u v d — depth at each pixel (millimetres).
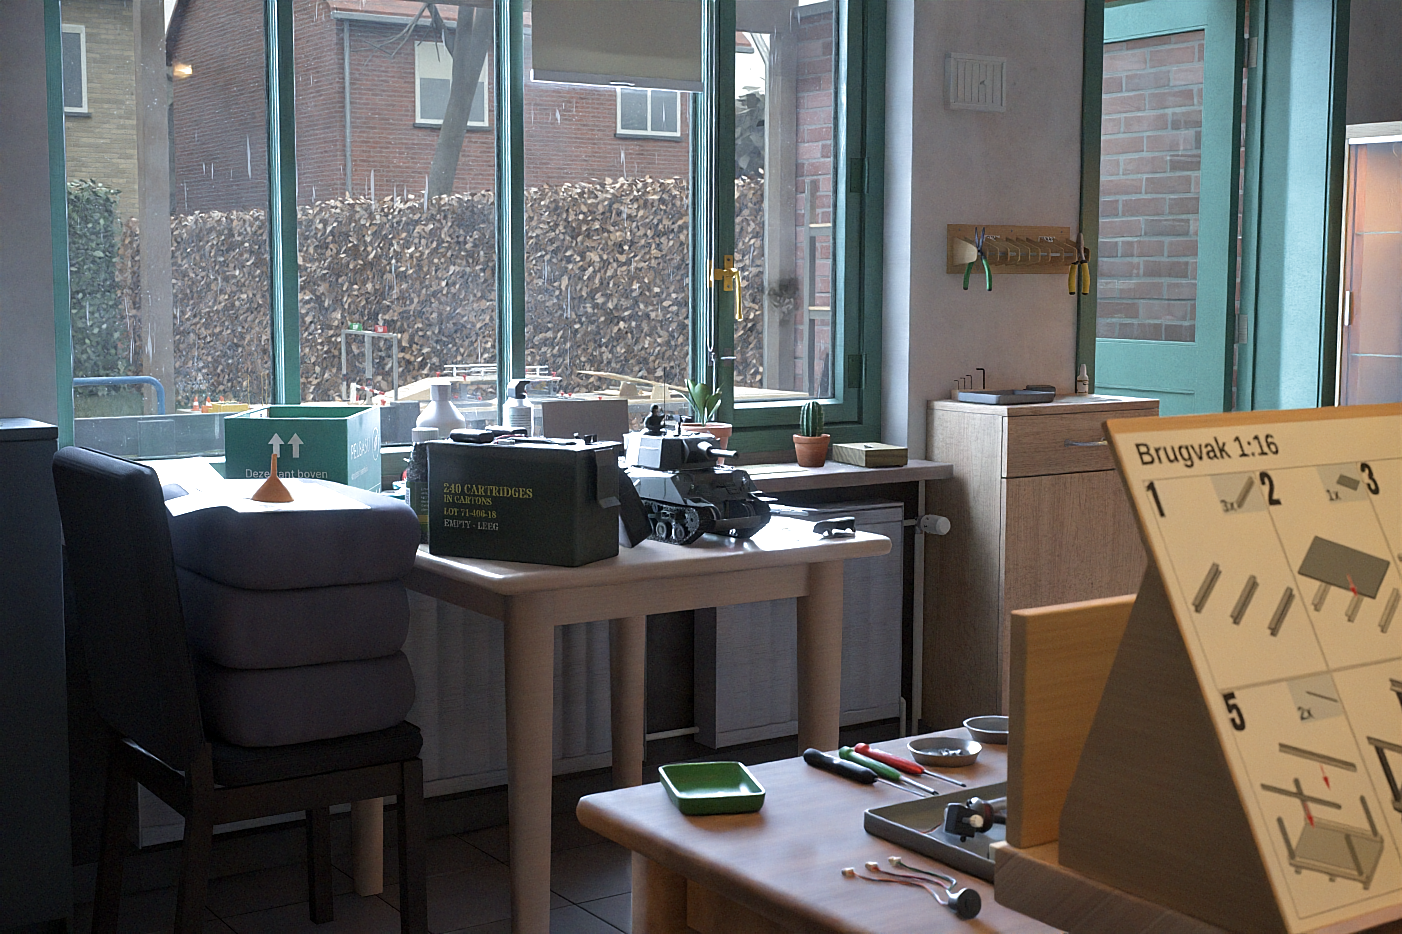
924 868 1454
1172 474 1100
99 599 2993
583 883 3661
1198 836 1058
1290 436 1172
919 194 4561
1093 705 1210
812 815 1595
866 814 1542
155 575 2763
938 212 4600
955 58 4558
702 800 1586
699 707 4284
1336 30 5373
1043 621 1177
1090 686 1206
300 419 3386
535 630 2952
